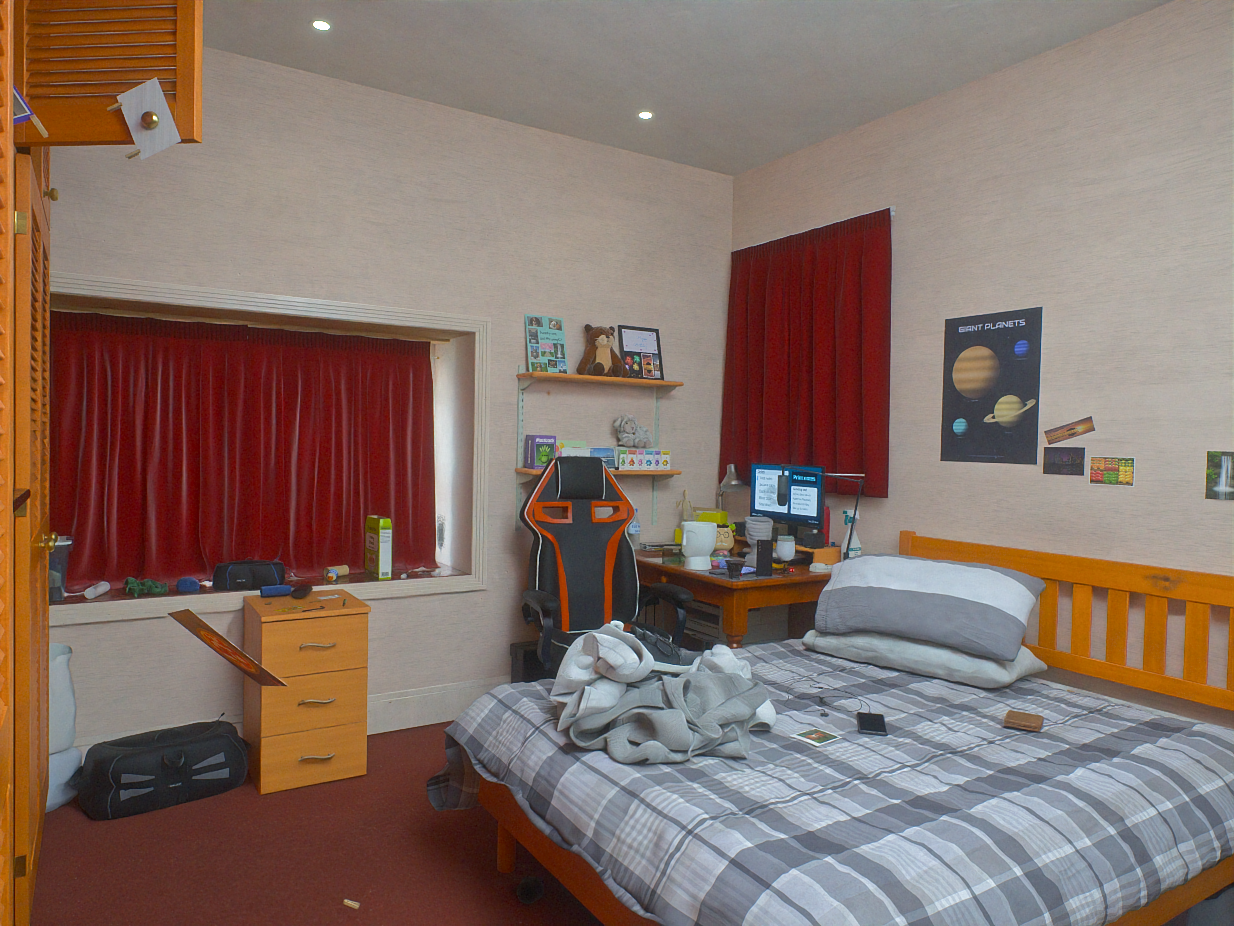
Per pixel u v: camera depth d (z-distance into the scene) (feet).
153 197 10.174
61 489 10.633
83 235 9.803
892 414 12.018
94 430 10.735
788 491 12.949
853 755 6.705
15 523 6.278
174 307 10.573
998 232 10.612
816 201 13.305
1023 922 4.843
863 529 12.466
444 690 12.385
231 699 10.849
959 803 5.827
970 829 5.342
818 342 12.816
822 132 12.838
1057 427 9.324
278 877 7.938
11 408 2.975
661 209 14.228
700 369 14.803
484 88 11.490
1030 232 10.247
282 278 11.001
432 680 12.319
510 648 12.839
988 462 10.715
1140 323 9.162
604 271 13.662
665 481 14.477
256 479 11.770
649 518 14.322
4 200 2.883
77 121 6.025
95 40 6.018
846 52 10.213
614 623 7.812
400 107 11.761
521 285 12.867
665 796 5.808
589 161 13.437
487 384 12.540
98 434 10.923
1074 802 5.856
